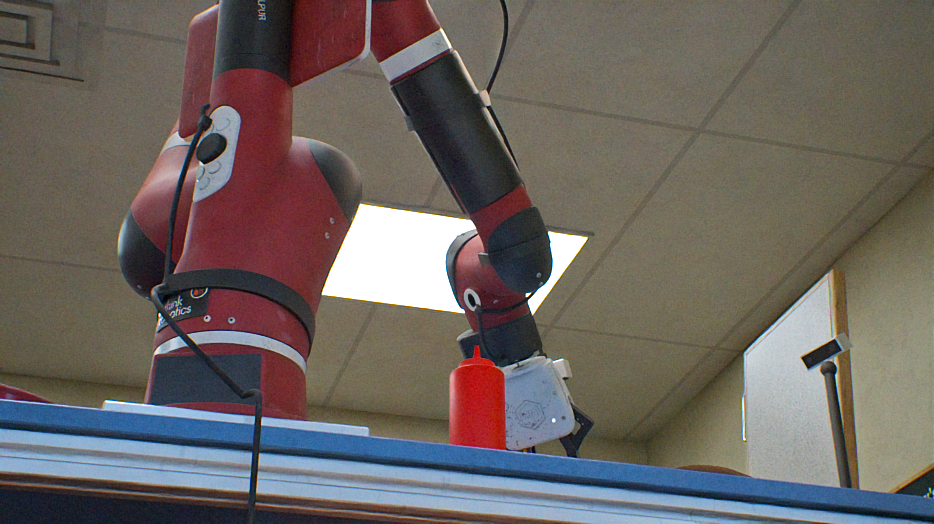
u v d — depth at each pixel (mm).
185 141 1627
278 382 1254
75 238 4448
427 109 1751
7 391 1457
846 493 1296
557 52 3668
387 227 4381
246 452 1165
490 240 1786
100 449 1133
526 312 1929
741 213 4351
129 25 3567
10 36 3565
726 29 3596
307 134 3973
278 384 1253
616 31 3598
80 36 3604
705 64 3717
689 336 5060
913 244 4193
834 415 2381
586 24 3573
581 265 4618
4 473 1105
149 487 1135
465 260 1887
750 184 4212
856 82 3792
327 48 1444
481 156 1762
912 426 4075
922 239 4152
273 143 1394
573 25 3576
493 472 1215
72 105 3853
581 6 3514
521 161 4096
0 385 1451
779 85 3799
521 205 1789
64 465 1119
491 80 1808
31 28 3578
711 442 5301
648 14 3543
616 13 3538
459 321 4949
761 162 4113
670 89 3808
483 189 1767
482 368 1439
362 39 1424
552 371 1930
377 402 5526
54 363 5202
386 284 4692
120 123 3924
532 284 1812
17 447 1120
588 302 4836
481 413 1415
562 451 5760
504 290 1842
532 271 1803
